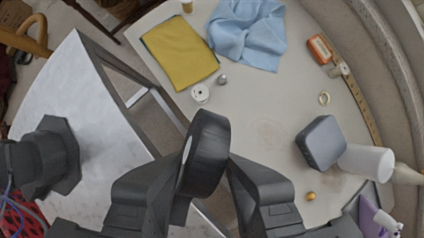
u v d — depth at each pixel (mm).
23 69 953
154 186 75
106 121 288
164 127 1056
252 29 286
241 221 95
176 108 1054
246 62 307
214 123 129
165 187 109
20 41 425
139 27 296
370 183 332
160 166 95
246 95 311
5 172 127
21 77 956
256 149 314
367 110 319
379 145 325
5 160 130
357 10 192
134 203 64
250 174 86
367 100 333
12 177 145
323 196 328
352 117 324
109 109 288
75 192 290
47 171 217
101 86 285
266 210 67
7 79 774
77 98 283
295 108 315
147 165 94
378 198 331
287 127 315
